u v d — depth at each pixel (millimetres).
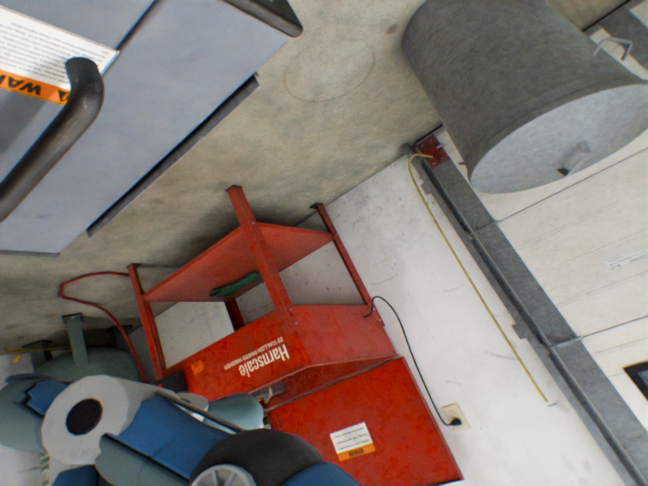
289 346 1802
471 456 1940
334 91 1736
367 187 2381
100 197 574
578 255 1737
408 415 2065
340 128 1944
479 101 1321
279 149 1957
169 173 1901
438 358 2062
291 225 2615
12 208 473
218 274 2398
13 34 368
